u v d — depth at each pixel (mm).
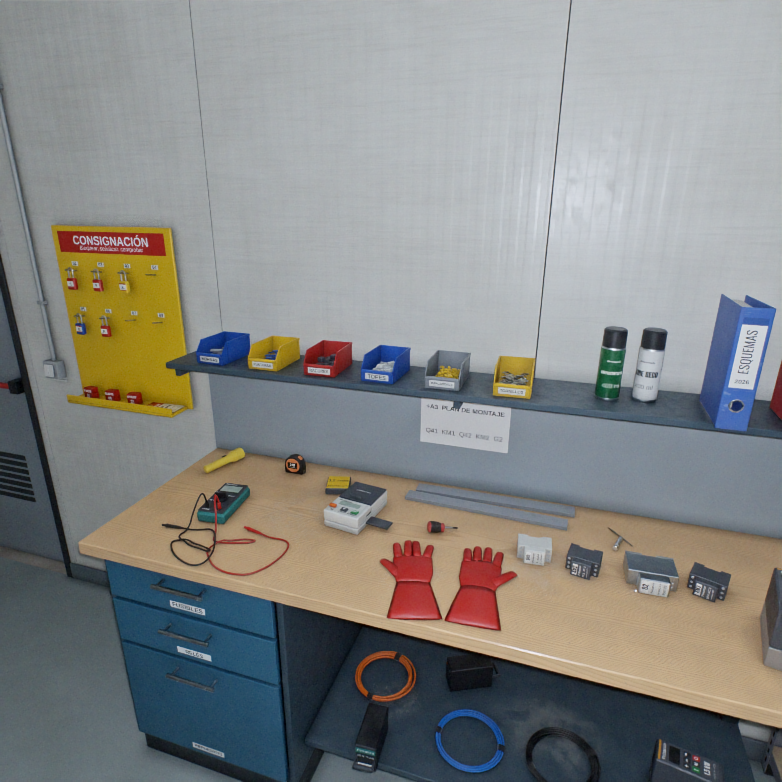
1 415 2708
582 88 1451
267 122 1749
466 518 1725
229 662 1604
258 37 1674
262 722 1644
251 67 1710
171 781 1838
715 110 1377
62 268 2173
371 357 1742
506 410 1769
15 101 2025
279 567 1492
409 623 1300
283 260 1886
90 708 2100
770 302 1471
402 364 1721
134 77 1845
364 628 2193
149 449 2374
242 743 1708
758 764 1900
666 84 1391
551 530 1664
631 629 1281
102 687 2190
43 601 2656
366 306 1843
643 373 1496
